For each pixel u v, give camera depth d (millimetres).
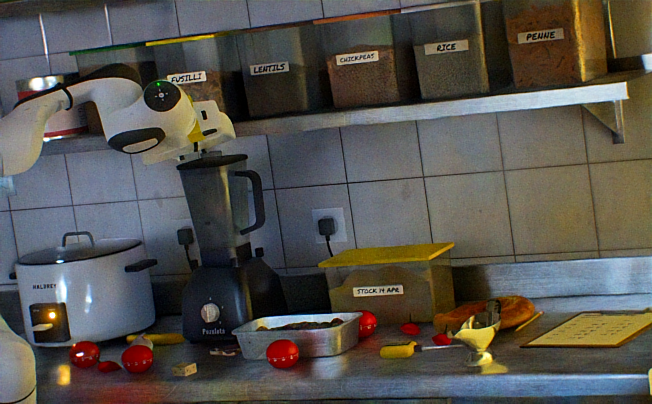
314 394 3470
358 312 3740
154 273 4437
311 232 4211
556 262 3922
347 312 3758
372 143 4095
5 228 4622
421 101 3733
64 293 4073
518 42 3630
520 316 3625
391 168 4085
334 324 3716
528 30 3614
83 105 4222
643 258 3830
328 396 3456
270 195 4244
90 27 4390
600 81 3580
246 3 4179
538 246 3955
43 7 4077
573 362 3292
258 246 4285
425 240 4079
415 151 4049
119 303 4105
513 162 3945
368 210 4132
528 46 3622
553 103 3559
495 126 3949
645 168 3811
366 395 3417
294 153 4194
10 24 4497
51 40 4450
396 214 4100
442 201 4041
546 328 3624
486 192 3988
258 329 3744
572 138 3873
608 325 3552
